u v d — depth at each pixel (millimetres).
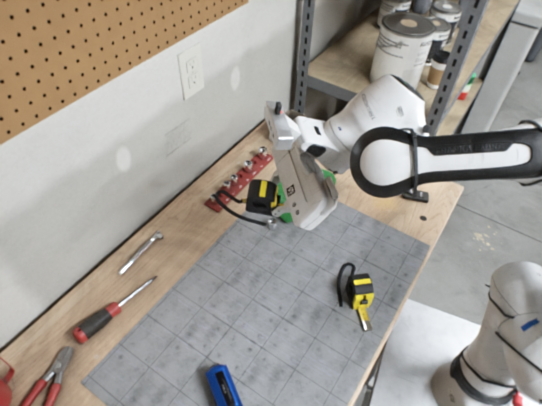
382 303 919
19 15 586
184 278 948
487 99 2397
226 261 982
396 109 639
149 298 914
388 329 881
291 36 1314
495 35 1614
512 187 2430
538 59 3449
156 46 830
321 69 1403
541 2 2125
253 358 831
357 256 1001
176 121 1023
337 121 689
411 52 1212
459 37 1040
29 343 839
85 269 979
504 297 745
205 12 905
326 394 789
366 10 1749
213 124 1164
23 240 792
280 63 1331
